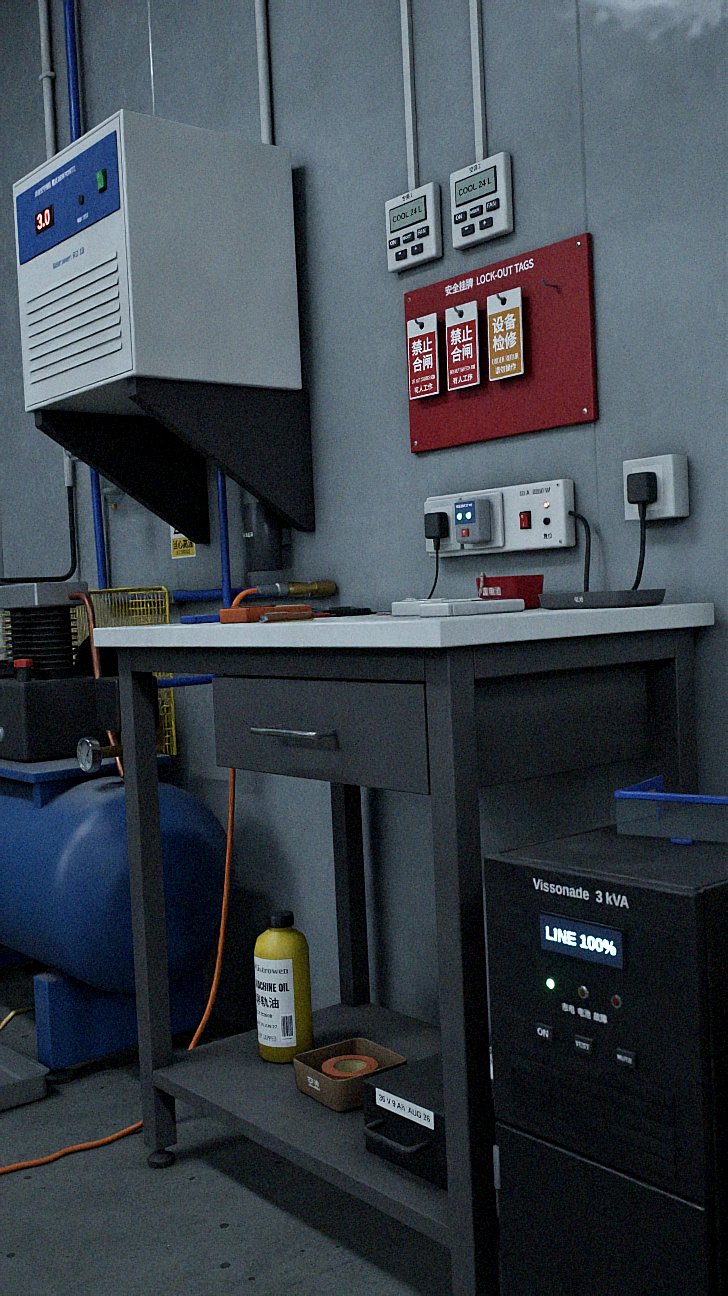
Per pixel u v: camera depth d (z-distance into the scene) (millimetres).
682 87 1649
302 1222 1761
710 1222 1079
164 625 1869
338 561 2283
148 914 1934
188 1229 1756
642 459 1693
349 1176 1557
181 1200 1843
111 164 2077
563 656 1476
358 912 2204
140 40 2713
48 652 2537
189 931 2284
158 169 2092
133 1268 1659
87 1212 1819
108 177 2088
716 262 1625
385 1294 1569
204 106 2534
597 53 1754
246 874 2587
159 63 2658
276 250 2247
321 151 2249
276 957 1931
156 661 1849
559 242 1814
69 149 2198
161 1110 1950
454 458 2029
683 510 1671
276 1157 1972
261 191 2226
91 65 2889
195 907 2288
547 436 1870
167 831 2261
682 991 1077
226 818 2634
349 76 2175
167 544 2754
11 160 3252
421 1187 1515
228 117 2470
